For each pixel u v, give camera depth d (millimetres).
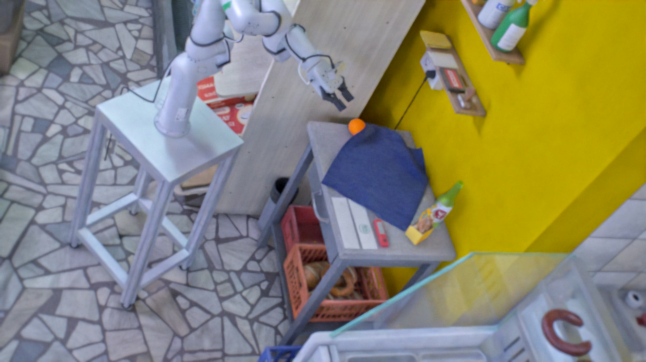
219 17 2102
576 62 2101
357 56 2733
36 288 2755
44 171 3124
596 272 2464
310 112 2919
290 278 2954
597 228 2222
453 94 2478
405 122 2982
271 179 3202
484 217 2434
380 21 2622
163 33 3492
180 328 2857
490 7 2326
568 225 2170
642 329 2524
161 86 2487
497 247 2356
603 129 1982
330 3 2509
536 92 2250
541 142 2208
